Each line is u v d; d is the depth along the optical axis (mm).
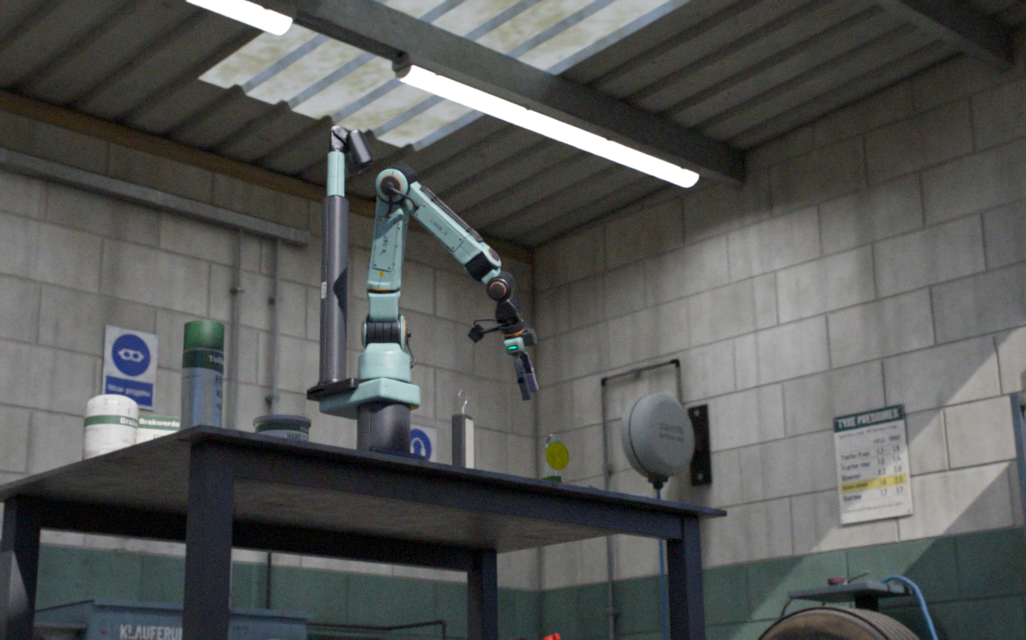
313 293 6352
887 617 5327
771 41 5650
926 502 5591
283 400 6134
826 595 5462
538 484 2832
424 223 2920
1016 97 5632
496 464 6859
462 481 2767
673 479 6447
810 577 5883
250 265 6162
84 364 5568
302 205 6410
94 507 2933
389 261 2952
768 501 6088
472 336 2991
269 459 2490
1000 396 5464
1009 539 5340
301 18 5016
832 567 5822
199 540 2379
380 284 2959
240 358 6035
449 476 2735
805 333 6103
